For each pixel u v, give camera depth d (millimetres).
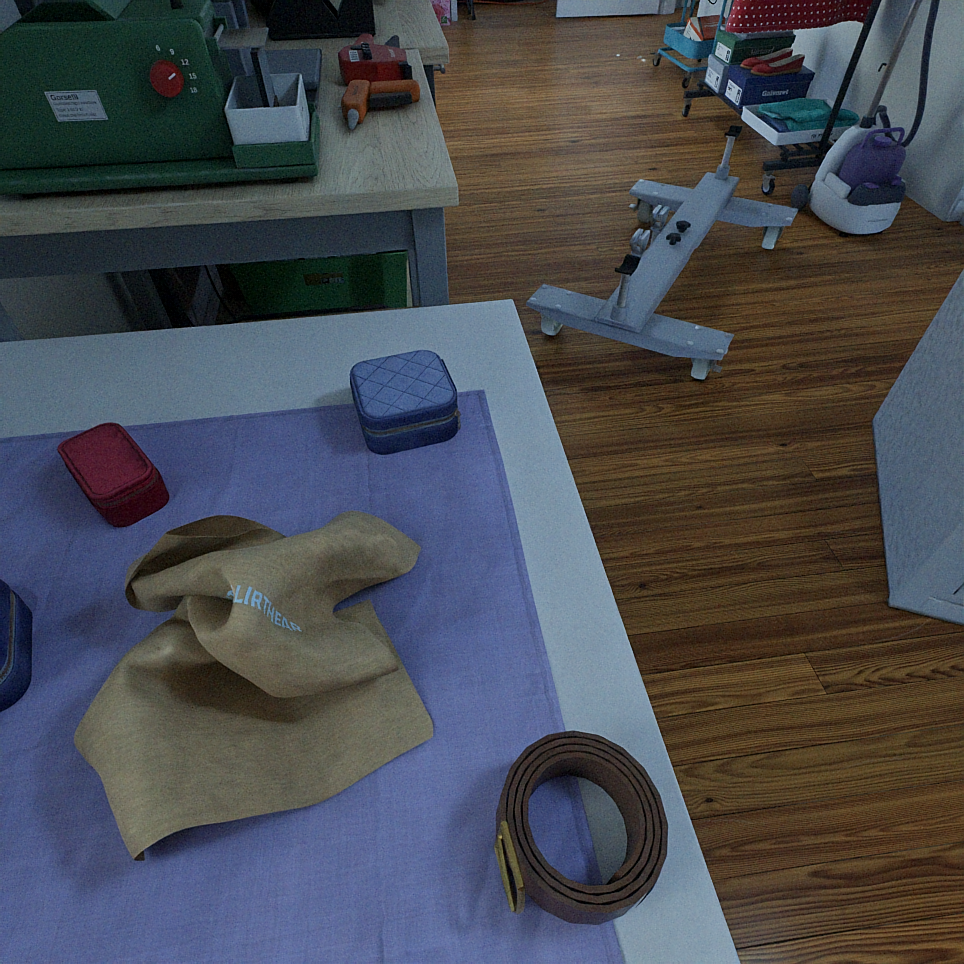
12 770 449
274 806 407
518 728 462
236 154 785
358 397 642
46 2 773
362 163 867
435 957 374
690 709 1246
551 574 553
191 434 680
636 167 3021
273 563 435
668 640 1347
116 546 580
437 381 654
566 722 465
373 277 1666
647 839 383
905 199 2731
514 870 361
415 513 601
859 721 1228
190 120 782
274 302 1683
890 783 1154
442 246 895
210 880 402
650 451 1732
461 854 408
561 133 3330
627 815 413
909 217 2621
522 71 4047
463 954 374
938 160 2586
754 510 1585
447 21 4811
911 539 1367
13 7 1193
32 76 731
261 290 1650
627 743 455
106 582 553
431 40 1274
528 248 2511
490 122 3454
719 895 1041
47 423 696
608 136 3290
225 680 482
